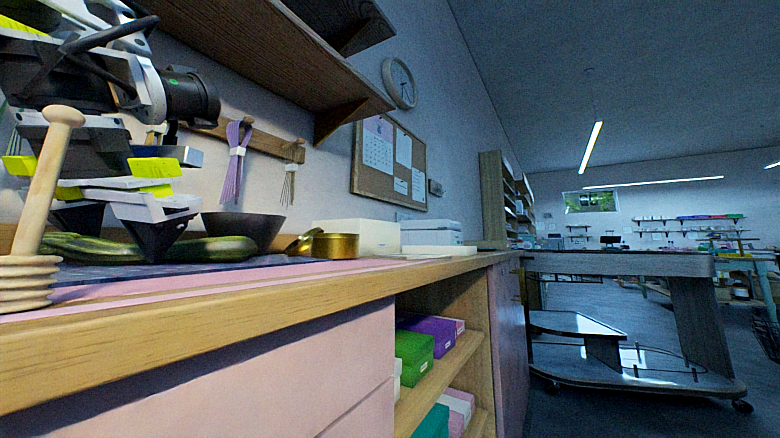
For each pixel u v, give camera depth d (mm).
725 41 2613
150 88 223
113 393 107
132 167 222
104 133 205
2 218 319
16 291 98
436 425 522
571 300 3460
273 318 146
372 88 643
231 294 135
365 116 782
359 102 691
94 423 102
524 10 2289
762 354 1782
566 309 2974
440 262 382
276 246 612
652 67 3004
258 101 627
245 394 150
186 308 113
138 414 112
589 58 2869
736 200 5439
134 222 215
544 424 1067
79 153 204
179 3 417
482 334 716
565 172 7111
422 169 1390
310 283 174
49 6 183
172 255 268
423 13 1677
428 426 518
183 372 127
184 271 209
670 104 3785
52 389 81
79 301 116
